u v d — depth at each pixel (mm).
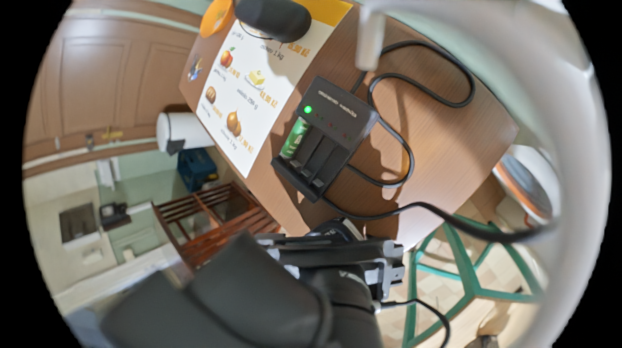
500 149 117
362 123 152
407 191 173
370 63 54
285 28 160
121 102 690
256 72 229
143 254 806
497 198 658
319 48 183
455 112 136
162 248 794
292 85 208
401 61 150
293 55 199
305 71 199
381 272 116
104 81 475
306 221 237
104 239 591
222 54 258
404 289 1001
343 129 160
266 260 56
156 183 1305
